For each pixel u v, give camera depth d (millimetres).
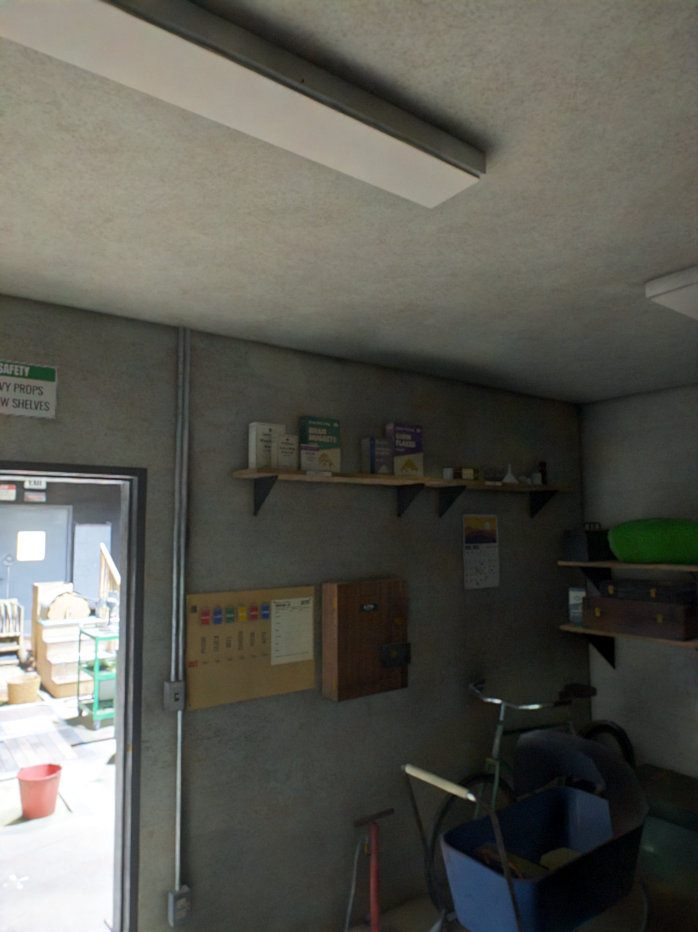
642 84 1188
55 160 1426
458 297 2308
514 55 1116
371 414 3208
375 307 2409
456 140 1350
